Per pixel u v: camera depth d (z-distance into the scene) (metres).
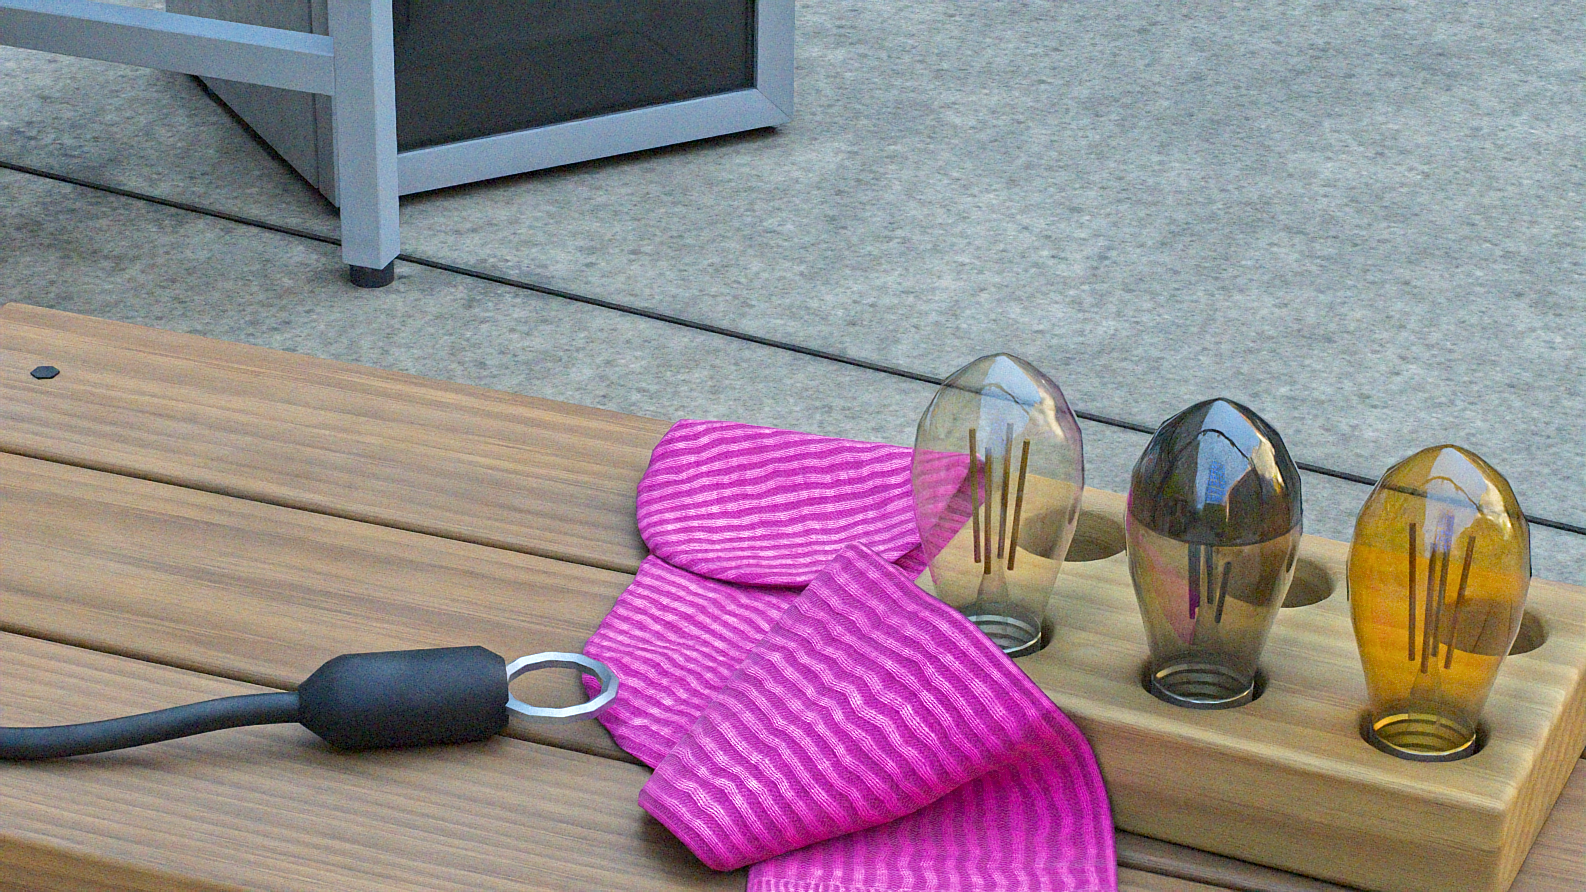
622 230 3.688
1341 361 3.459
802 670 1.012
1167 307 3.553
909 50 4.106
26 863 1.006
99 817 1.011
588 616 1.107
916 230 3.697
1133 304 3.558
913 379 3.415
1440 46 4.137
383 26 3.468
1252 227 3.714
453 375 3.410
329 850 0.999
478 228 3.688
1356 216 3.740
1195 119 3.949
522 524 1.155
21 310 1.281
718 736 1.003
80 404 1.221
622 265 3.618
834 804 0.985
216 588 1.119
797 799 0.984
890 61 4.078
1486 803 0.963
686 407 3.361
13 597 1.113
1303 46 4.132
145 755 1.039
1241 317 3.536
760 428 1.166
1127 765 1.001
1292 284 3.601
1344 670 1.019
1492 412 3.373
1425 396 3.399
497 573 1.129
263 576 1.125
